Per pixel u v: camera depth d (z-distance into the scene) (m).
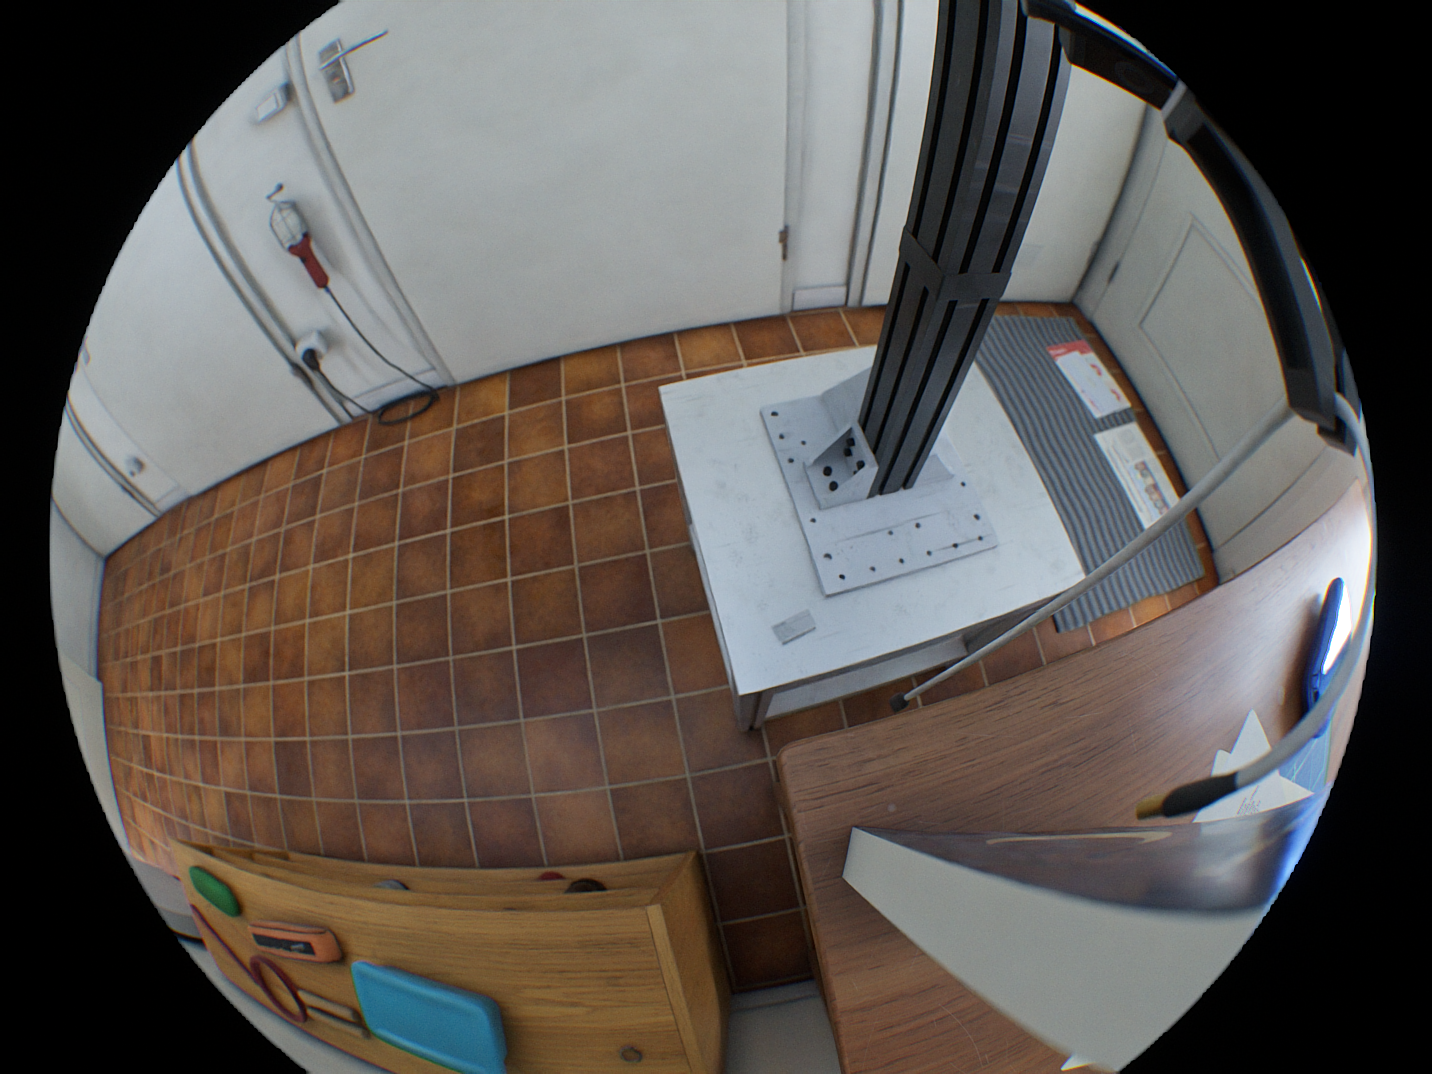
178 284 0.624
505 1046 0.374
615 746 0.978
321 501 1.242
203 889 0.377
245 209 0.617
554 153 0.821
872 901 0.142
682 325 1.349
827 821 0.204
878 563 0.583
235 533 1.229
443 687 1.032
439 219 0.879
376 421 1.335
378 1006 0.341
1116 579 1.038
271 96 0.365
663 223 1.045
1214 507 1.010
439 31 0.465
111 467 0.927
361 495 1.237
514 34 0.538
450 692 1.028
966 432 0.658
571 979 0.427
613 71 0.676
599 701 1.014
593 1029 0.399
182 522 1.277
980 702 0.219
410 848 0.892
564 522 1.168
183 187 0.385
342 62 0.412
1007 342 1.328
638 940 0.448
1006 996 0.052
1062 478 1.147
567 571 1.122
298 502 1.248
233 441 1.189
